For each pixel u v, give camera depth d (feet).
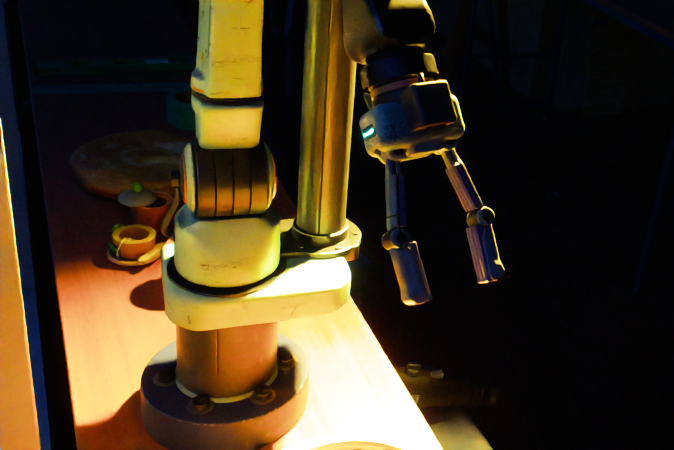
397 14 1.542
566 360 9.274
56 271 3.507
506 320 9.750
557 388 8.802
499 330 9.543
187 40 6.353
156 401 2.750
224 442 2.752
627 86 17.542
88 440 2.737
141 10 6.784
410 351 8.889
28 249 7.451
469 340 9.264
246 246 2.629
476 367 8.859
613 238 12.146
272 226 2.684
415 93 1.487
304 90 2.726
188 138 4.862
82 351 3.106
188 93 5.112
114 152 4.230
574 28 14.775
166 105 4.974
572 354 9.396
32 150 11.214
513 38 17.223
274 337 2.884
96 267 3.584
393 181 1.540
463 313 9.711
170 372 2.837
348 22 1.586
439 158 13.510
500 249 11.224
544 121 15.943
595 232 12.208
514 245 11.396
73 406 2.859
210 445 2.742
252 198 2.559
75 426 2.785
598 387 8.950
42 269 8.948
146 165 4.182
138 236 3.718
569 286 10.705
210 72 2.374
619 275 11.206
